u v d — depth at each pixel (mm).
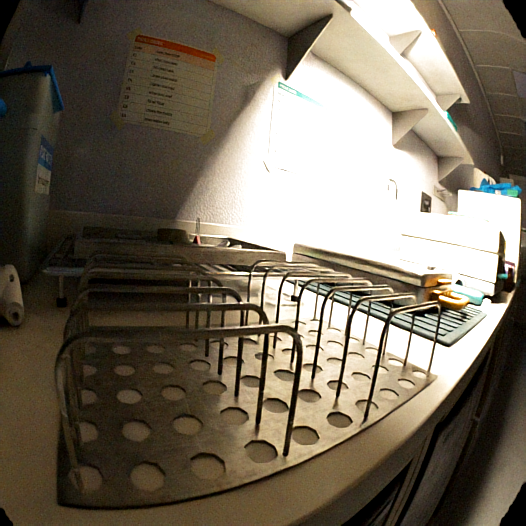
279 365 201
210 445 114
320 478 102
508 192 1095
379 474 110
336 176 811
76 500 63
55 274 206
